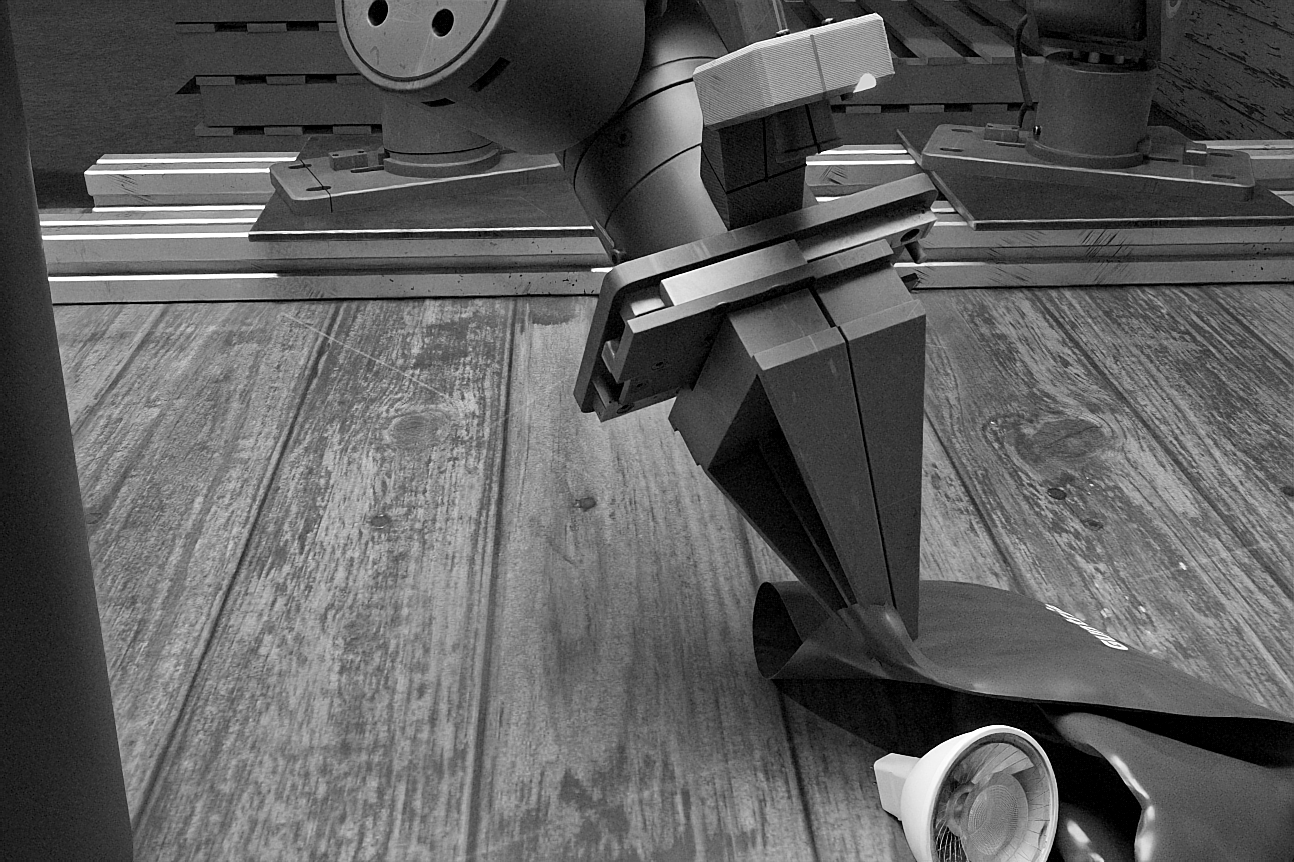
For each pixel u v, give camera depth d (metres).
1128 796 0.379
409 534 0.511
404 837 0.370
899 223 0.357
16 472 0.256
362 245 0.708
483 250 0.713
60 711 0.286
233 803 0.382
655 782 0.390
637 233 0.362
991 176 0.777
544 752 0.401
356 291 0.721
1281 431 0.589
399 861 0.362
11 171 0.244
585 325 0.694
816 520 0.369
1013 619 0.406
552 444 0.576
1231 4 4.158
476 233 0.693
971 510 0.528
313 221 0.702
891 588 0.354
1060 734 0.352
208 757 0.399
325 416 0.600
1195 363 0.653
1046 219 0.708
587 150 0.375
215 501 0.533
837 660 0.378
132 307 0.714
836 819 0.377
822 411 0.333
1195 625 0.460
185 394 0.619
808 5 4.387
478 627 0.458
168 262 0.714
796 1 4.830
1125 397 0.619
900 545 0.351
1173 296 0.732
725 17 4.114
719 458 0.375
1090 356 0.660
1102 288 0.742
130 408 0.606
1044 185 0.762
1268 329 0.691
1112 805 0.375
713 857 0.364
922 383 0.344
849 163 0.825
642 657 0.443
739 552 0.500
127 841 0.339
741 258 0.336
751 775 0.393
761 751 0.402
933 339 0.678
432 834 0.371
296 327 0.690
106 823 0.318
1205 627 0.459
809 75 0.297
